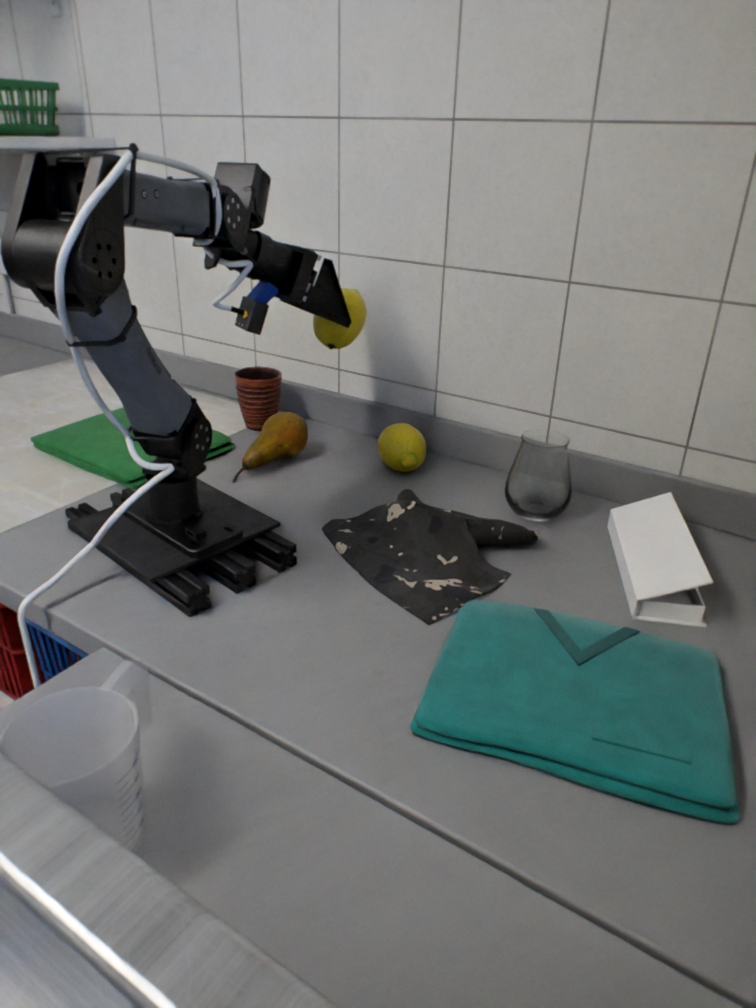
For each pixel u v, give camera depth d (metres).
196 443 0.857
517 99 0.962
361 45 1.053
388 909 0.502
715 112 0.846
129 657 0.738
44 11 1.373
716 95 0.839
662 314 0.960
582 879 0.525
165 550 0.850
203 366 1.458
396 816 0.570
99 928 0.082
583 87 0.913
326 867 0.529
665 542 0.871
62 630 0.801
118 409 1.310
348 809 0.575
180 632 0.771
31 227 0.635
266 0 1.111
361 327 1.051
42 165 0.652
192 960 0.079
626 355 1.006
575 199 0.968
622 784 0.587
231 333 1.412
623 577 0.875
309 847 0.543
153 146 1.346
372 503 1.050
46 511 1.003
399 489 1.093
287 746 0.637
